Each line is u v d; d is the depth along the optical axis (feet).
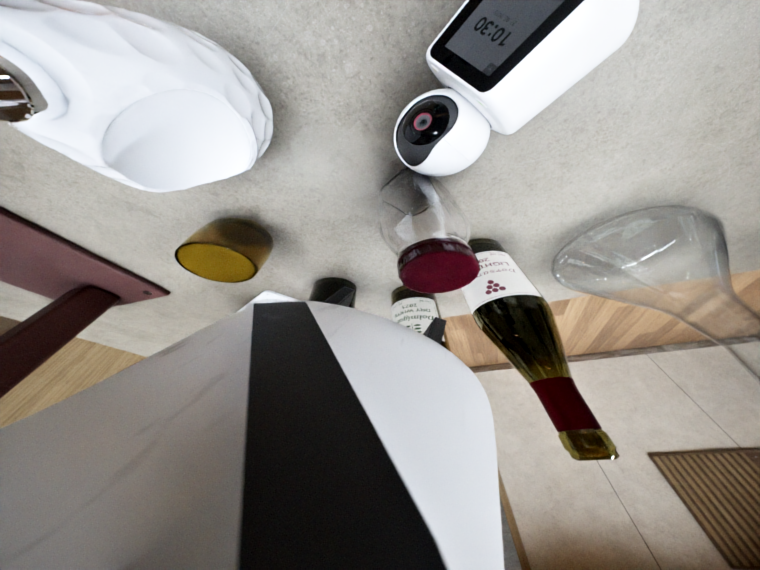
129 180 0.527
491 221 1.077
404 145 0.650
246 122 0.548
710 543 6.281
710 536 6.323
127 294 1.346
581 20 0.407
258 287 1.400
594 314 7.620
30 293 1.360
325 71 0.646
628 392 9.166
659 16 0.588
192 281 1.332
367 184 0.911
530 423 9.199
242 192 0.917
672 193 0.997
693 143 0.837
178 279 1.313
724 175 0.940
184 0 0.539
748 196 1.024
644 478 7.419
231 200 0.942
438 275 0.523
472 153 0.636
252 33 0.584
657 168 0.906
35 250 1.062
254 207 0.972
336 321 0.168
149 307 1.521
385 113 0.729
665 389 8.953
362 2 0.552
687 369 9.250
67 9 0.334
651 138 0.818
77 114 0.350
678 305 7.363
